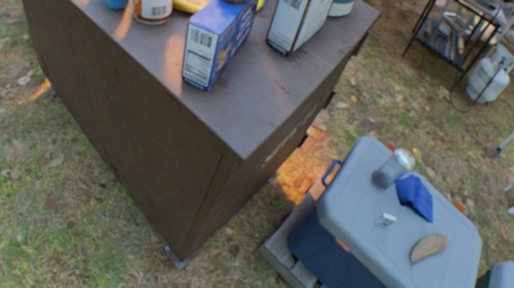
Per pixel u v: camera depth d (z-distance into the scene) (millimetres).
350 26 609
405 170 604
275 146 618
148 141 660
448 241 507
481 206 965
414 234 578
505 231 829
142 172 797
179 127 509
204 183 516
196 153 496
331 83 748
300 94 446
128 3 647
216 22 392
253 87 457
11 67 1798
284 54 516
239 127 400
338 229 638
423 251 507
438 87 1671
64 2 756
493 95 1396
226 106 429
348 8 629
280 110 422
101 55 683
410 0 2825
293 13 462
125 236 1075
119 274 968
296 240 847
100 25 583
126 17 604
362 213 651
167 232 855
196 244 783
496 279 429
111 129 870
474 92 1553
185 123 486
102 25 583
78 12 650
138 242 1059
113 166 1060
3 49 1941
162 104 527
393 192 682
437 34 1805
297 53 524
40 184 1228
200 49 405
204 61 413
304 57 516
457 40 1744
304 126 849
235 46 480
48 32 1054
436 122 1424
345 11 630
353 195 693
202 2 655
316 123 1466
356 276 637
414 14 2542
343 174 738
